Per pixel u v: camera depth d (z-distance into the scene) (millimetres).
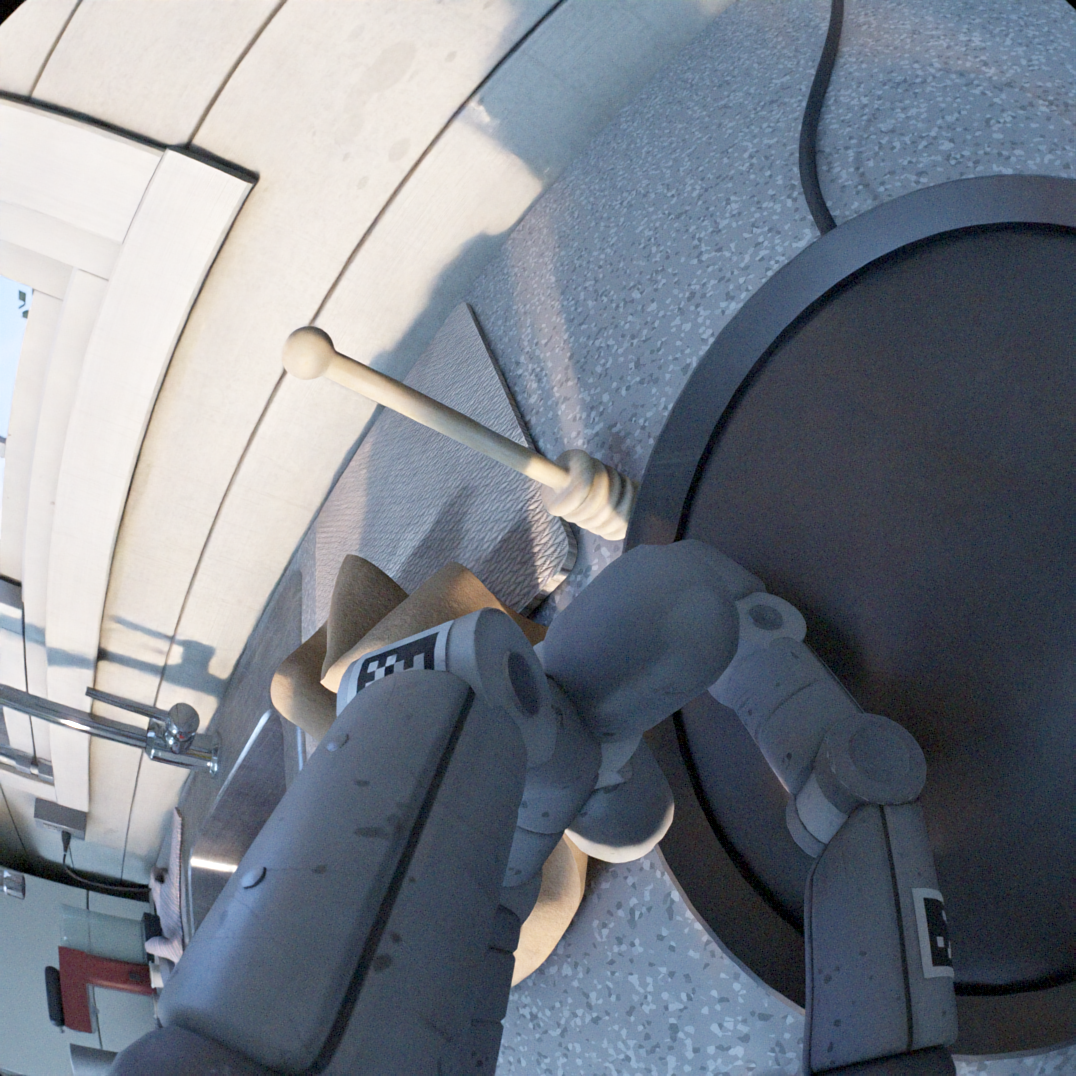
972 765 73
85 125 185
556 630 77
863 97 142
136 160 218
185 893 568
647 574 68
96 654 478
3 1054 389
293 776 329
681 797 115
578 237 261
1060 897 51
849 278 121
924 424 98
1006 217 85
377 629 162
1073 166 79
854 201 140
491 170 313
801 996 74
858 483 107
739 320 137
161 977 573
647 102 260
